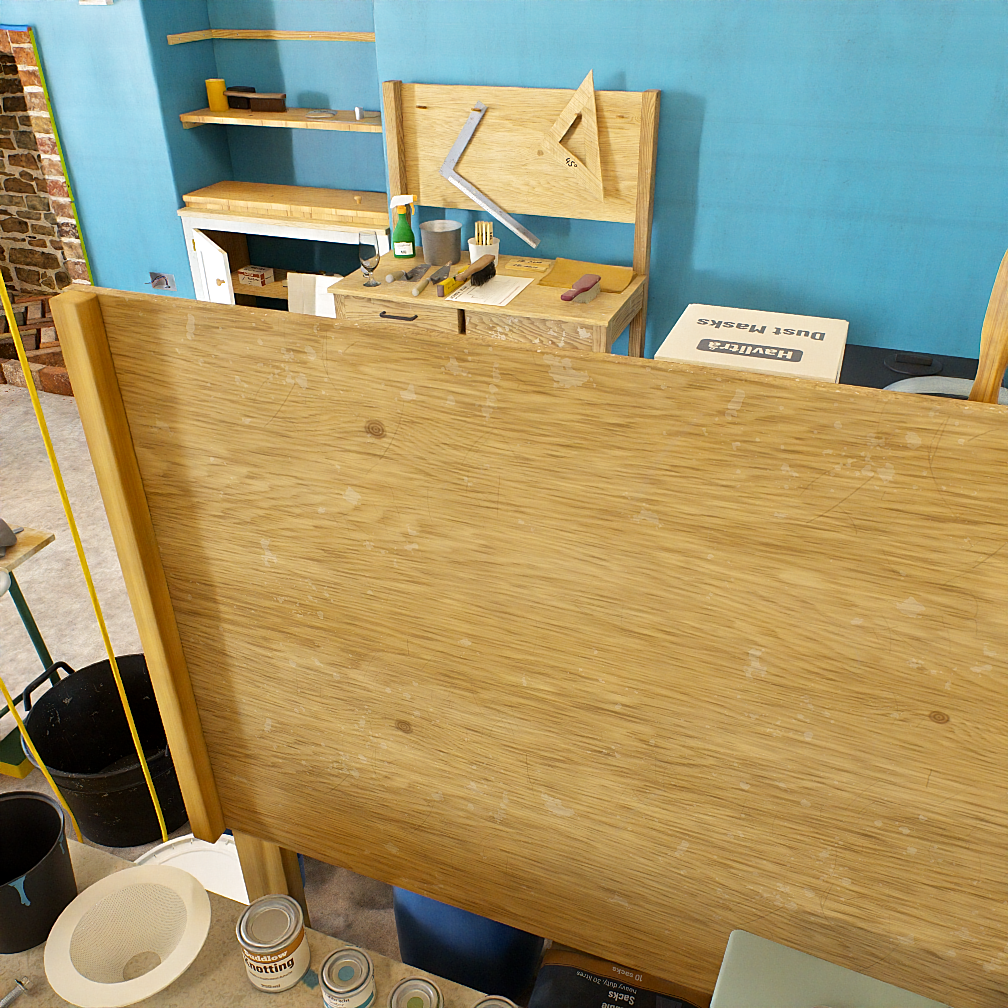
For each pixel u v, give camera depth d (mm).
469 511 953
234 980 1128
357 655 1121
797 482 806
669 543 883
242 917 1113
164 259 4231
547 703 1043
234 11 3968
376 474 975
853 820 963
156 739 2479
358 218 3811
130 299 983
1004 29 2709
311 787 1286
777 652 898
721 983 817
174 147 3972
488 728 1098
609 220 3336
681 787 1030
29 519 3492
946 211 2988
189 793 1349
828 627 864
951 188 2952
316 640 1135
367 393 929
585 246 3480
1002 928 959
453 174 3454
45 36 3899
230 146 4288
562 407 855
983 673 828
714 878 1080
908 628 834
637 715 1003
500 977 1795
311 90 4012
